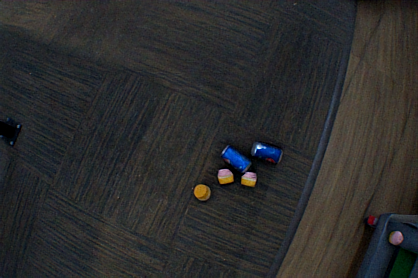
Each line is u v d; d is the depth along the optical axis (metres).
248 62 1.271
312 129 1.225
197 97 1.238
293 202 1.170
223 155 1.144
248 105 1.237
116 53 1.270
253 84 1.254
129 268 1.111
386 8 1.376
